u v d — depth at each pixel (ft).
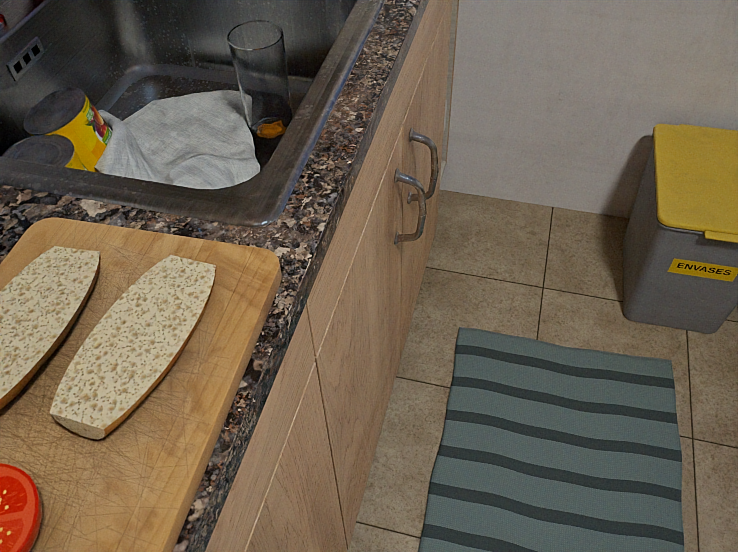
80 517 1.226
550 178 5.755
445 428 4.585
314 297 2.044
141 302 1.468
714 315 4.852
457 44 5.028
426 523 4.167
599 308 5.234
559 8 4.625
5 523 1.131
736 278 4.505
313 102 2.120
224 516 1.594
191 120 2.920
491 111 5.397
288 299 1.612
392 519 4.207
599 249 5.636
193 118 2.929
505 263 5.566
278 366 1.583
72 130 2.397
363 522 4.201
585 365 4.878
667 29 4.543
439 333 5.124
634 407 4.653
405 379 4.869
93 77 2.948
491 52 5.006
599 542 4.068
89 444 1.321
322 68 2.244
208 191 1.862
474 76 5.196
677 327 5.059
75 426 1.278
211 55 3.087
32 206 1.854
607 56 4.797
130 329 1.414
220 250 1.652
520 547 4.063
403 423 4.638
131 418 1.356
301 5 2.789
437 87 3.911
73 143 2.427
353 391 2.984
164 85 3.138
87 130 2.440
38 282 1.514
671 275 4.632
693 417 4.602
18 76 2.524
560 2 4.592
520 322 5.169
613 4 4.510
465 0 4.754
